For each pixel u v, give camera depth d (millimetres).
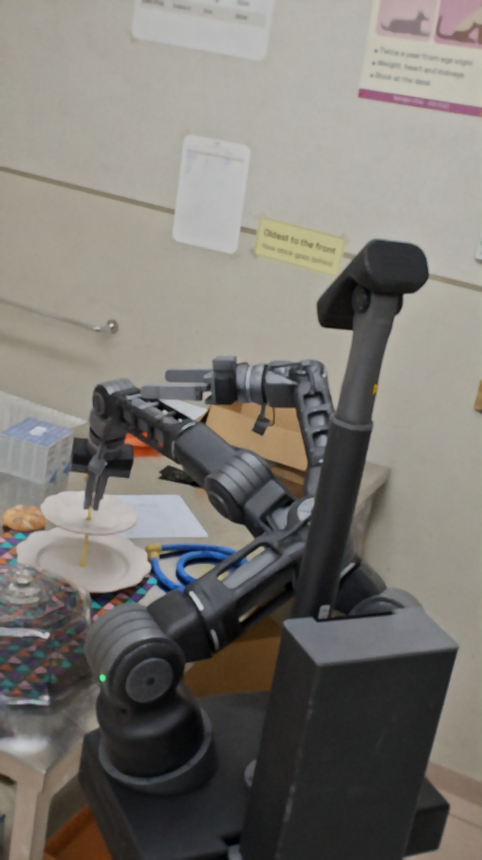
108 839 1380
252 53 2820
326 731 1198
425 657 1222
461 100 2614
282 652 1229
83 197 3153
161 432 1731
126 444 1960
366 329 1212
